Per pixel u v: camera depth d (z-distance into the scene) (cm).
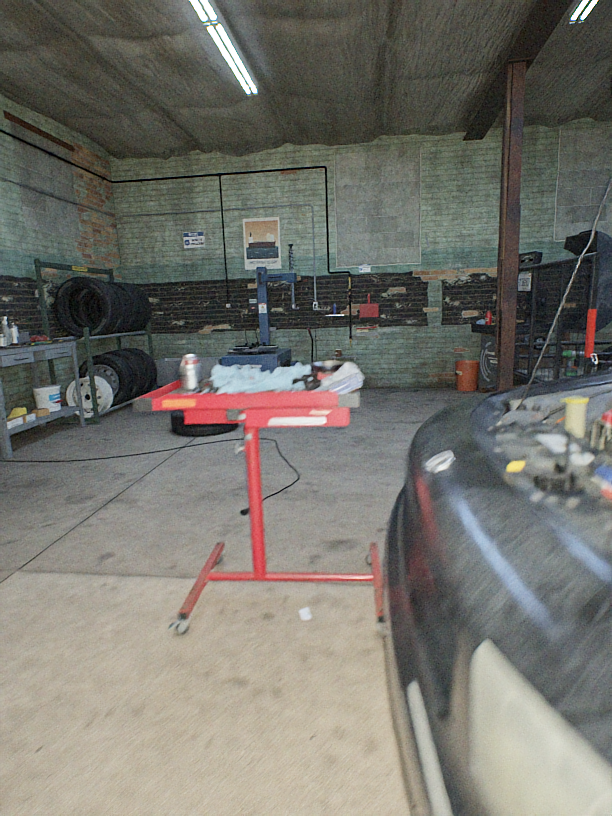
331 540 249.4
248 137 619.8
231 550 242.8
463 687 64.2
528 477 115.4
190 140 642.2
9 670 165.8
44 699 152.7
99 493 326.7
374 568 202.1
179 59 408.2
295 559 231.9
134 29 355.9
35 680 160.8
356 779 123.3
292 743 134.1
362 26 373.0
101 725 142.3
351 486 322.6
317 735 136.3
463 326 662.4
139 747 134.6
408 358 680.4
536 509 79.1
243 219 670.1
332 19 361.2
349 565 224.8
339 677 157.3
